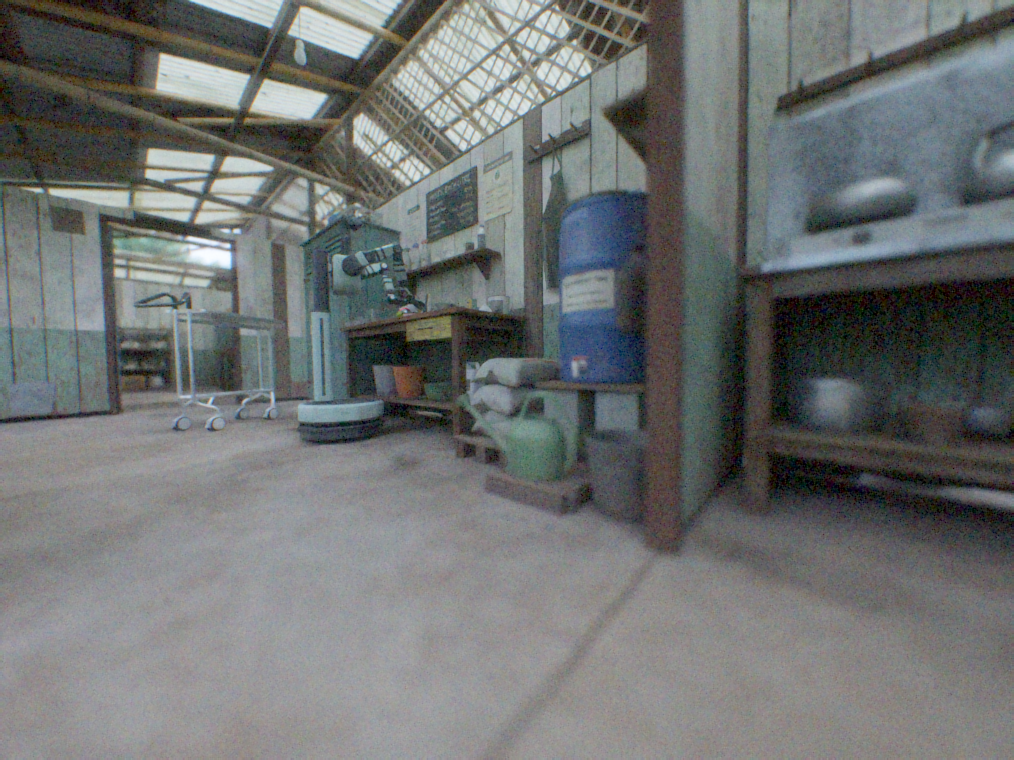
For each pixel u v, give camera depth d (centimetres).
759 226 151.3
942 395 119.2
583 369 146.9
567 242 151.5
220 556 88.6
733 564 83.4
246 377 443.1
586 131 201.3
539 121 225.8
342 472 157.9
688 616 66.4
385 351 331.7
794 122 141.4
